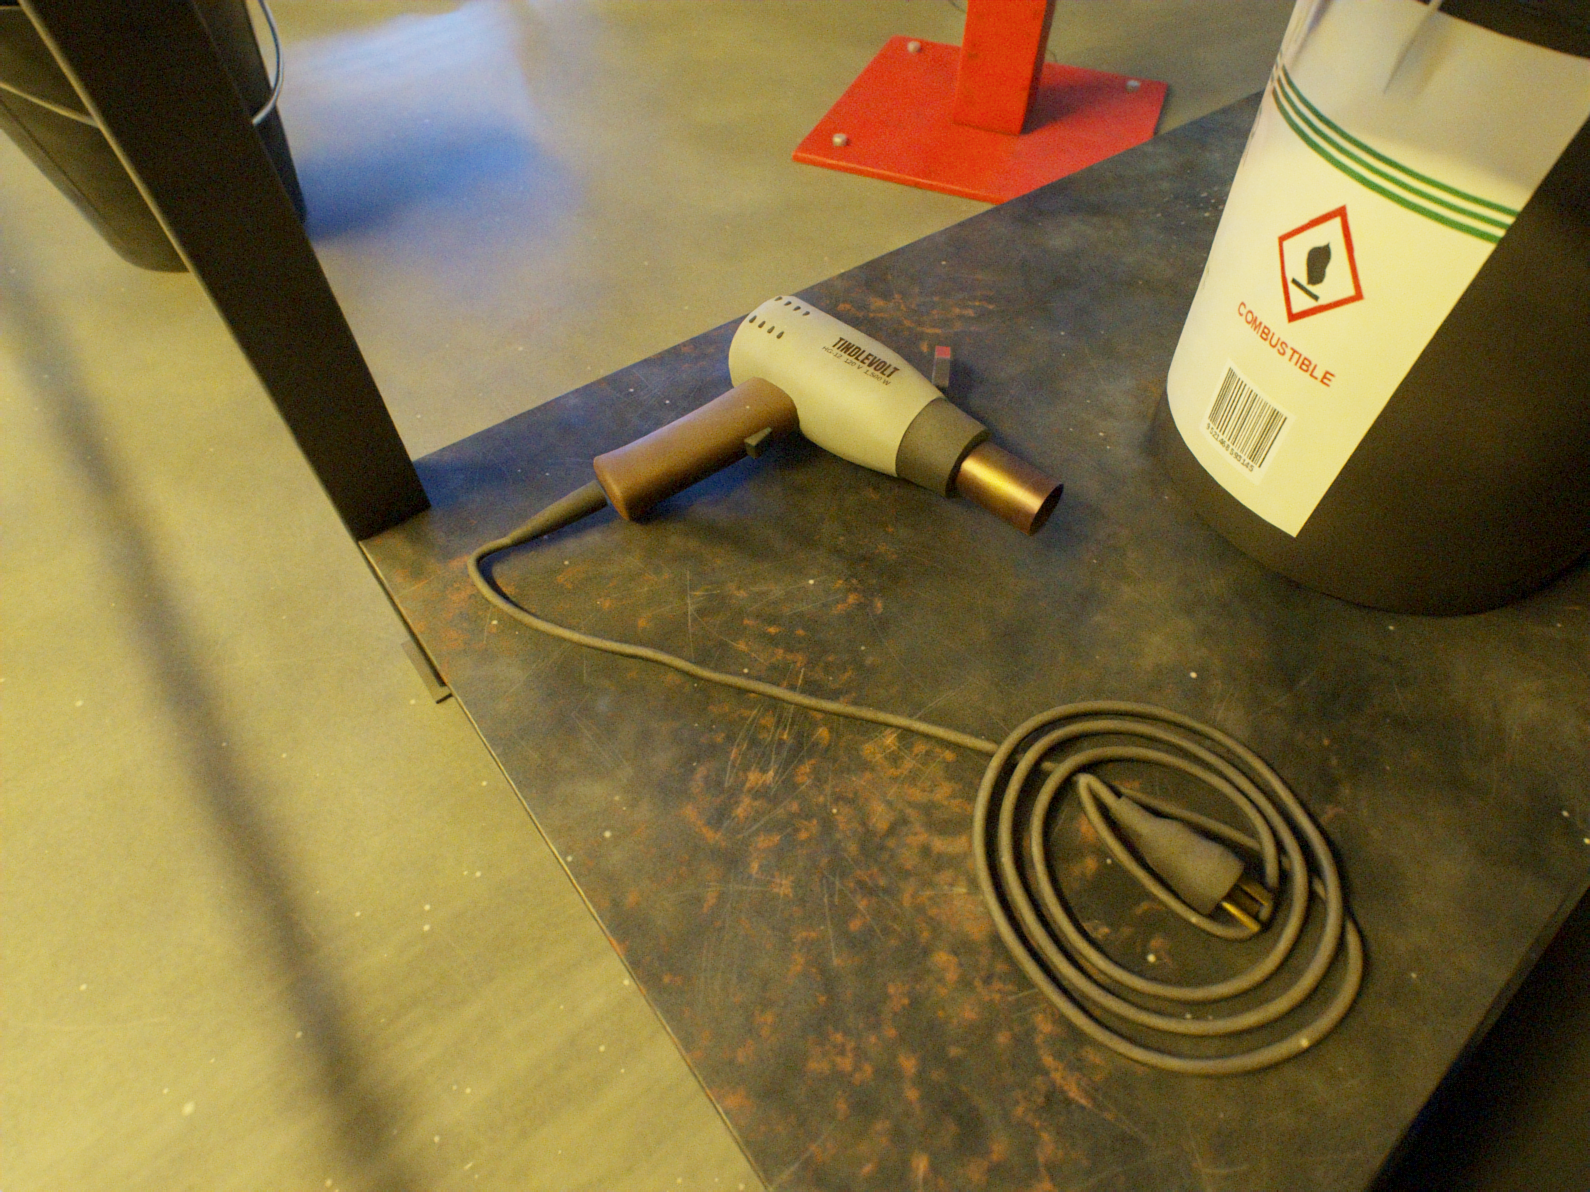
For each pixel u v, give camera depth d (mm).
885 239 1067
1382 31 353
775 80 1343
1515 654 496
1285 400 459
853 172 1163
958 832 422
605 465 523
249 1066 501
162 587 710
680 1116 491
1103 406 621
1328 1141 347
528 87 1304
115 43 324
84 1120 485
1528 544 455
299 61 1333
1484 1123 443
